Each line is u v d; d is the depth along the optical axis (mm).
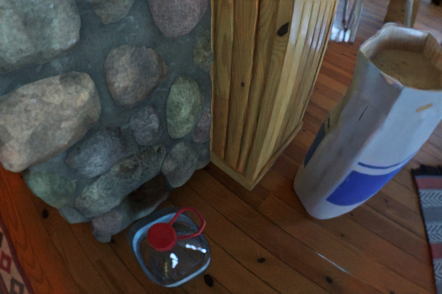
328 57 1340
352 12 1496
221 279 515
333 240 561
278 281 492
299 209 668
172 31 435
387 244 500
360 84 397
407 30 485
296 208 672
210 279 516
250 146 638
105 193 472
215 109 681
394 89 325
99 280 498
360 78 392
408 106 323
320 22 534
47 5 247
